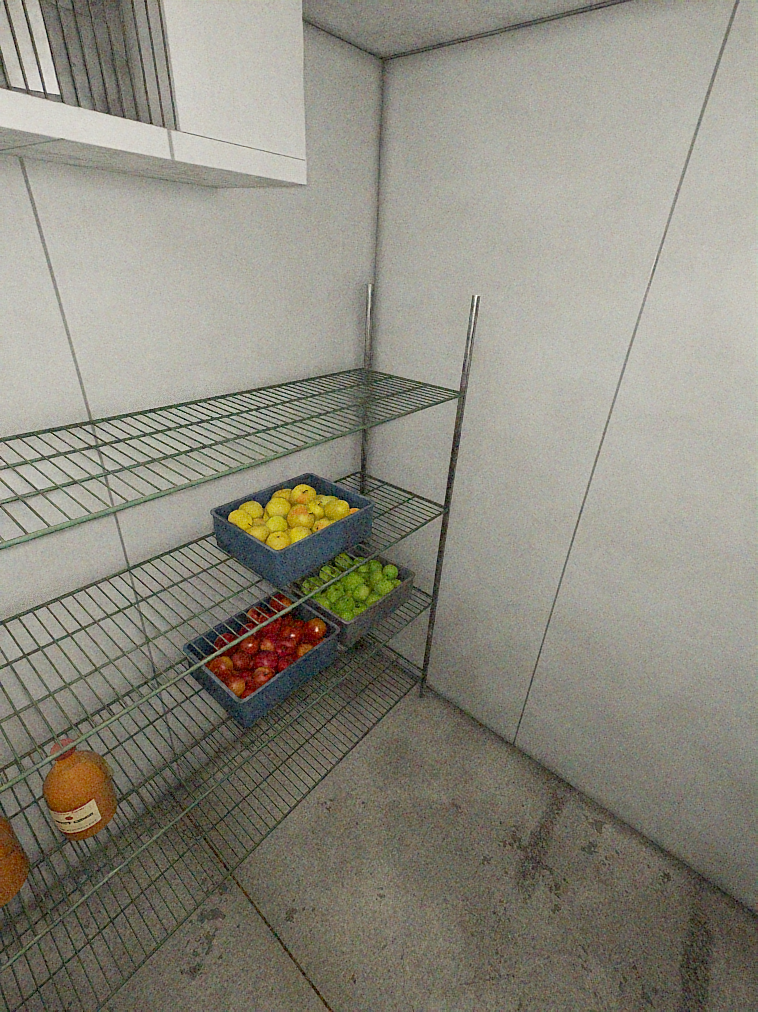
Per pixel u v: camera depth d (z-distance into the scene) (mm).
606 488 1376
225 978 1334
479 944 1424
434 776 1859
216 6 750
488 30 1172
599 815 1766
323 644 1480
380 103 1424
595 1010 1319
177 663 1536
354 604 1688
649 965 1408
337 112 1325
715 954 1440
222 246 1203
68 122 662
